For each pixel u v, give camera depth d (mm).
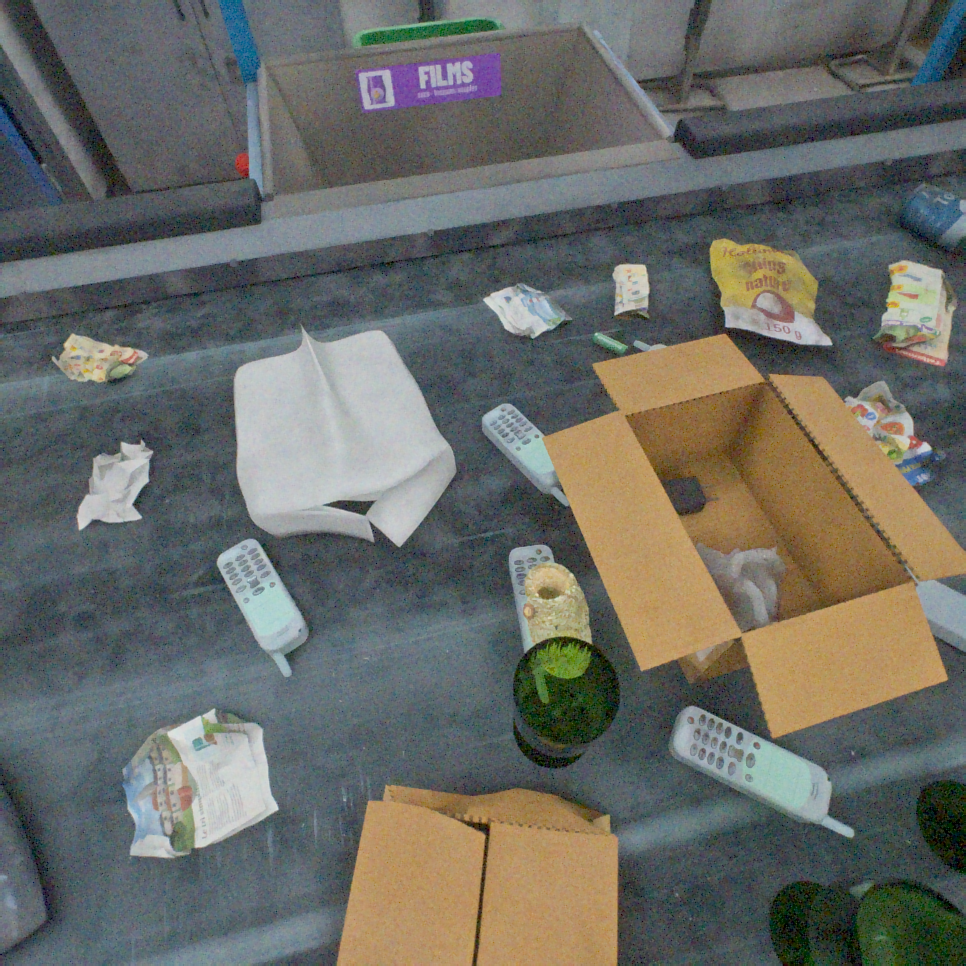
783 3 2907
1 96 2116
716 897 490
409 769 546
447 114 1292
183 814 529
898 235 957
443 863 470
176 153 2451
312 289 909
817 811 502
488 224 939
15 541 681
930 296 850
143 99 2273
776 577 637
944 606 596
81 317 884
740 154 970
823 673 474
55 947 480
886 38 3161
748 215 992
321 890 497
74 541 680
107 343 853
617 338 842
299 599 637
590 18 2772
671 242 957
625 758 548
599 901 450
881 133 997
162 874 505
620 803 528
